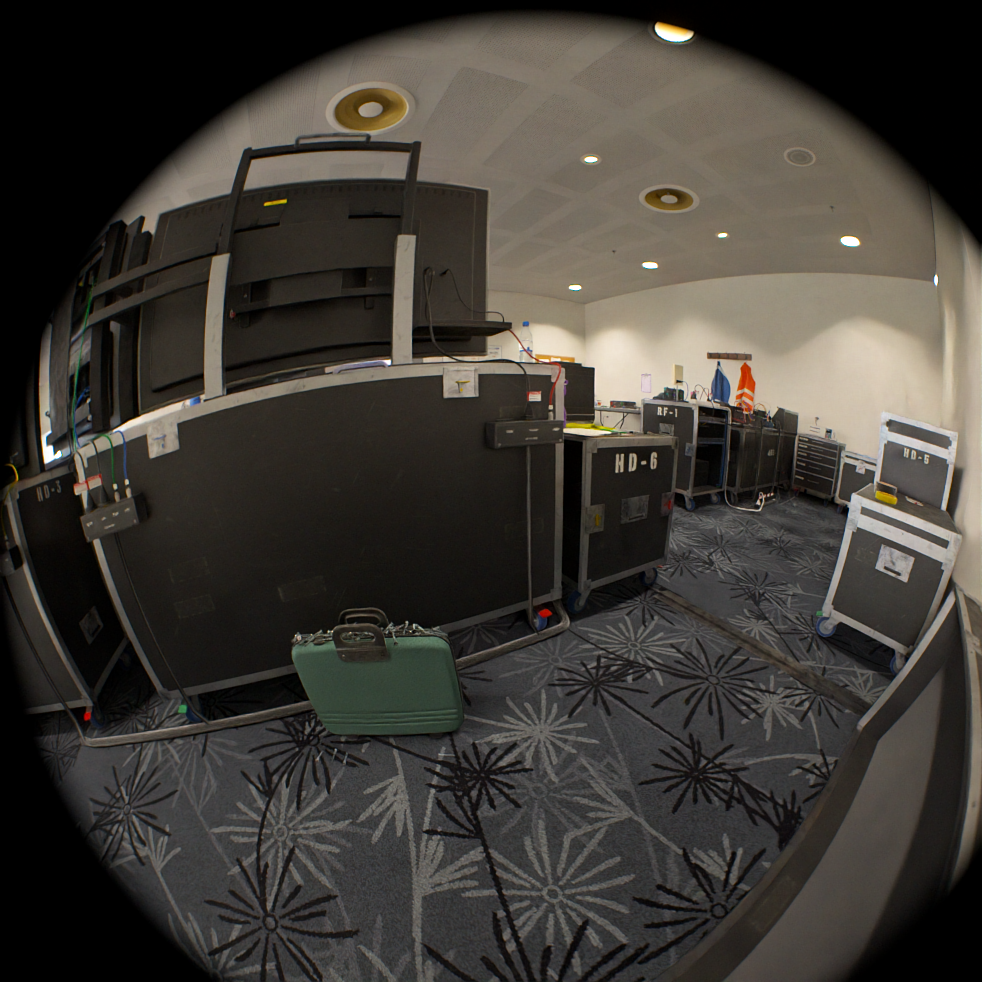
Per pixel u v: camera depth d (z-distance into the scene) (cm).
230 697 88.6
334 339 84.4
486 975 30.8
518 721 96.8
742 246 265.0
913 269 135.5
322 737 83.4
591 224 284.4
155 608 59.3
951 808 14.6
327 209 57.7
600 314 613.8
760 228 212.1
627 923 40.8
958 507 88.5
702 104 74.8
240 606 75.8
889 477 126.4
